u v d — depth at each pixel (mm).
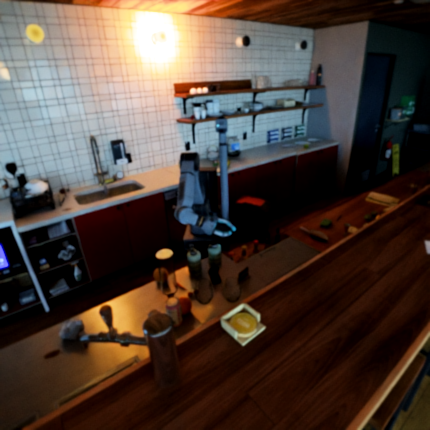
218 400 727
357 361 809
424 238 1395
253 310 958
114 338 735
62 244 2766
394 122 5060
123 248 2828
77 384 965
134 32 2792
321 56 4327
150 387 765
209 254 1515
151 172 3340
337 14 3287
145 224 2894
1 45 2215
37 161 2650
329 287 1106
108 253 2744
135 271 3036
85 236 2549
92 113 2811
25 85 2401
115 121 2973
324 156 4406
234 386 760
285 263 1717
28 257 2304
